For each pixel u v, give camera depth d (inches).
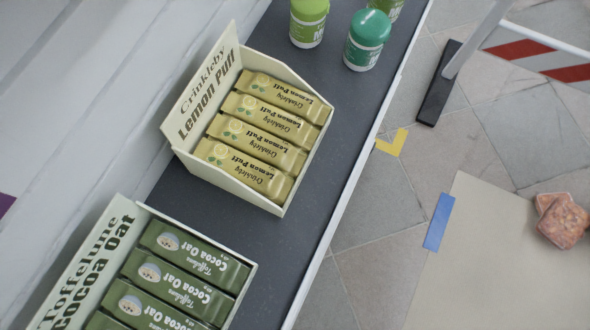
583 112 51.03
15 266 11.71
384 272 43.56
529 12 56.57
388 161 48.16
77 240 14.34
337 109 20.18
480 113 50.70
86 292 13.80
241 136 16.71
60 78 10.08
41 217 11.84
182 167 18.94
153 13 12.57
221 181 16.89
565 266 44.01
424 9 22.56
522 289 43.06
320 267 43.62
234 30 15.84
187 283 14.63
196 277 15.19
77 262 12.28
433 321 41.76
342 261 43.89
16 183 10.27
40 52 9.15
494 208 46.20
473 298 42.64
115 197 12.86
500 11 37.76
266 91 17.50
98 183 14.13
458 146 49.03
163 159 18.28
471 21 55.84
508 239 44.95
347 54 20.19
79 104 11.19
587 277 43.63
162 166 18.53
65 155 11.61
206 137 18.42
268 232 17.92
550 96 51.77
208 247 15.18
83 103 11.34
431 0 22.37
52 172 11.40
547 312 42.28
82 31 10.08
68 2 9.26
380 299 42.56
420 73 52.65
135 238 15.81
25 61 9.04
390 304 42.40
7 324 12.61
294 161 16.82
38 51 9.14
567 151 49.05
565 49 38.41
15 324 13.03
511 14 56.39
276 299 16.92
